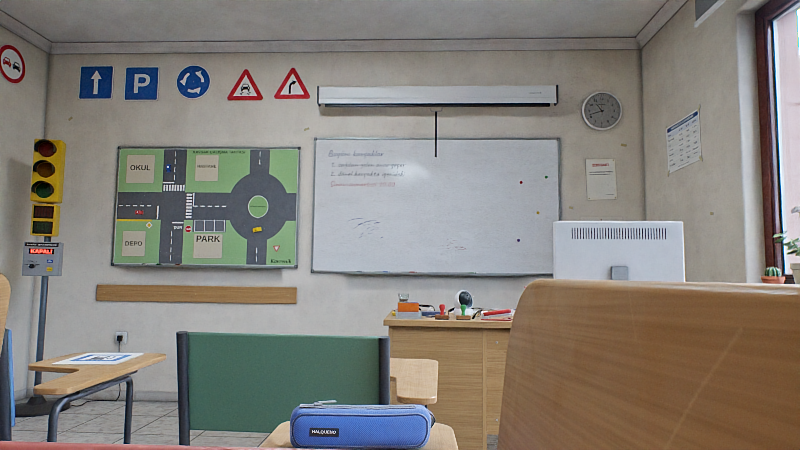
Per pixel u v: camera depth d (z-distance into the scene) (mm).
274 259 4010
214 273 4040
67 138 4190
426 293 3946
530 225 3934
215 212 4064
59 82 4233
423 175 4006
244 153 4091
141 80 4195
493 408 2294
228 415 1086
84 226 4123
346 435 743
